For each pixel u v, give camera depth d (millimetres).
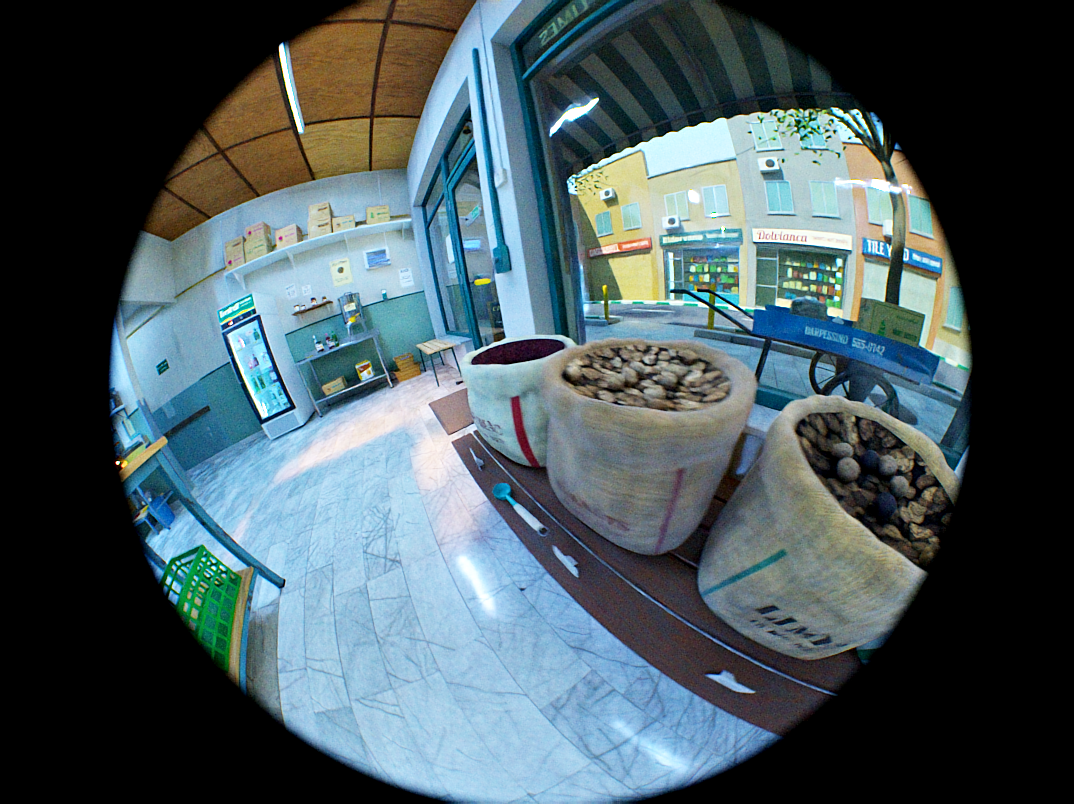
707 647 147
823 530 73
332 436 1506
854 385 447
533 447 604
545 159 773
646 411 217
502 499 562
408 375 2766
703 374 356
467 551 640
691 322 3934
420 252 2488
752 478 236
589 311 7281
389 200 2080
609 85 777
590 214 10701
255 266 1117
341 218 1626
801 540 93
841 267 2829
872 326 306
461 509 827
